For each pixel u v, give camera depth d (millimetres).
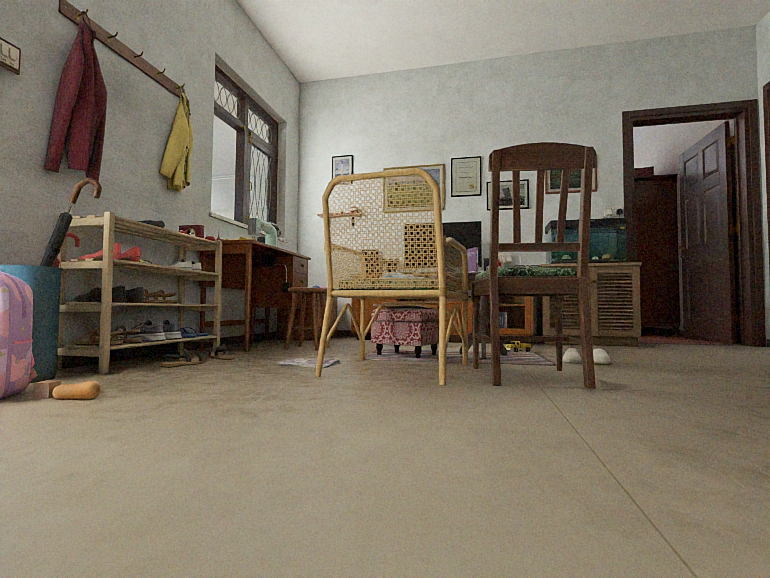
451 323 1805
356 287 1889
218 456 824
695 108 3661
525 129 4002
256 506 619
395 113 4313
